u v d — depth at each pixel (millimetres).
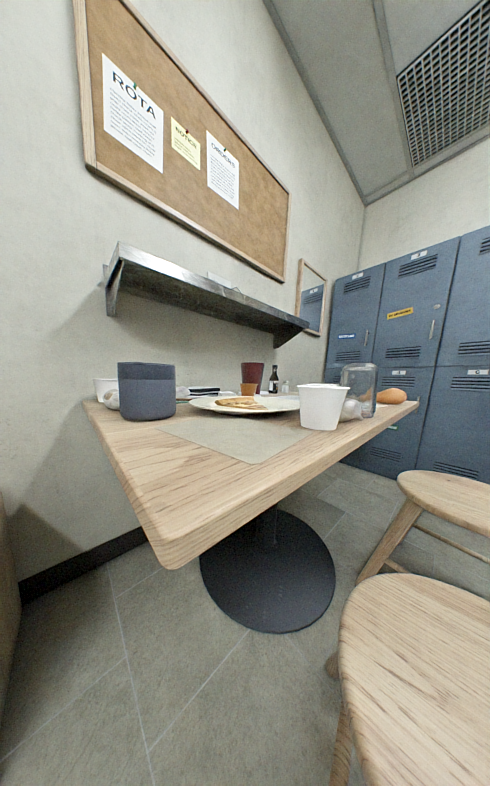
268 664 428
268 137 851
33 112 423
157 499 111
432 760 149
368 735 159
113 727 347
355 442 245
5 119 400
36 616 503
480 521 409
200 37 618
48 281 474
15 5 389
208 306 730
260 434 242
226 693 387
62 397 522
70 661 426
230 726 351
